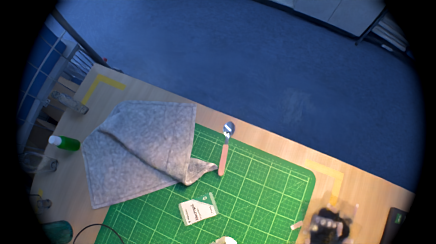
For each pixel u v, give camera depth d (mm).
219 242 386
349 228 404
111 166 440
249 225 408
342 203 420
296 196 423
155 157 425
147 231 403
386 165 1278
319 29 1596
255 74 1469
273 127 1357
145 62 1501
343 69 1488
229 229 405
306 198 422
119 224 406
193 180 424
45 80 485
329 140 1331
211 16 1625
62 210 413
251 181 433
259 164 443
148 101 484
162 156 426
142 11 1652
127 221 408
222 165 433
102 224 402
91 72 513
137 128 464
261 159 446
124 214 412
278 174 437
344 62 1507
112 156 446
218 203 420
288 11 1632
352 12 1288
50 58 473
